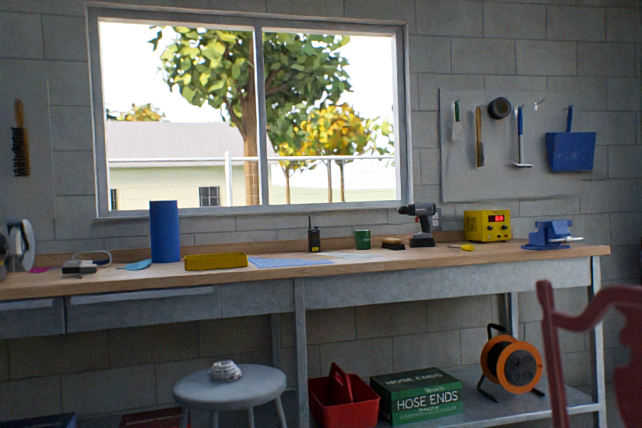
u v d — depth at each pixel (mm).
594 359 2350
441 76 2867
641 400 904
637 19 3189
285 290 1985
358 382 2431
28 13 2348
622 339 926
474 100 2902
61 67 2383
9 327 1741
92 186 2420
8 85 2316
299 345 1993
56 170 2381
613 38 3148
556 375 1107
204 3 2539
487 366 2500
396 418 2173
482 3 2925
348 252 2466
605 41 3134
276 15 2648
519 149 2932
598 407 2344
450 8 2875
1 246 1843
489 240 2688
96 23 2478
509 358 2377
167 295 1833
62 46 2383
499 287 2222
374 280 2078
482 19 2926
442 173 2858
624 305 912
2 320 1735
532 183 3003
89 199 2417
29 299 1754
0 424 1975
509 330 2945
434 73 2856
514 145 2970
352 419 2135
